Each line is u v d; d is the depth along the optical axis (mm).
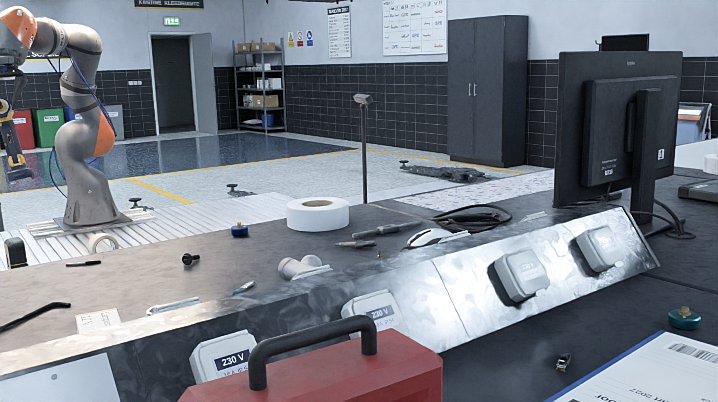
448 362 856
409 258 966
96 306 1089
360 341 659
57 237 2646
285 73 13232
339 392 569
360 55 11152
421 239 1361
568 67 1297
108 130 2754
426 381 618
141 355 695
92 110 2686
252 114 14657
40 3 11826
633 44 6600
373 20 10729
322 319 823
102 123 2726
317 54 12207
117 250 1424
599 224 1200
